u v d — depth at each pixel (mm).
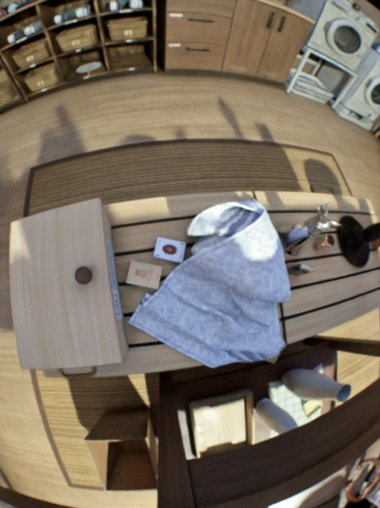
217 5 441
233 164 963
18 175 964
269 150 988
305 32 457
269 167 965
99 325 312
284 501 91
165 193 930
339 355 796
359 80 628
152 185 937
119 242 442
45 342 307
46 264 328
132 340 409
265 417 498
